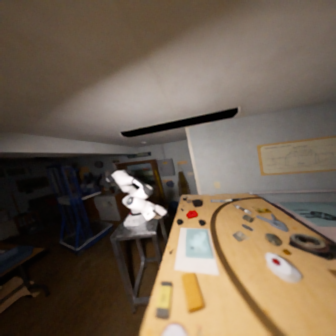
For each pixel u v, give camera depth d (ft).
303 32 1.114
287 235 2.059
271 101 2.772
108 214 7.864
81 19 0.812
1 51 0.954
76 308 3.239
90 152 4.648
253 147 3.955
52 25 0.826
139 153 8.681
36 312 3.261
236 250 1.881
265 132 3.803
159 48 1.096
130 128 3.558
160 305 1.250
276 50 1.287
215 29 0.988
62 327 2.882
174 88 1.765
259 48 1.234
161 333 1.087
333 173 3.524
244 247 1.919
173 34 0.987
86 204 8.393
